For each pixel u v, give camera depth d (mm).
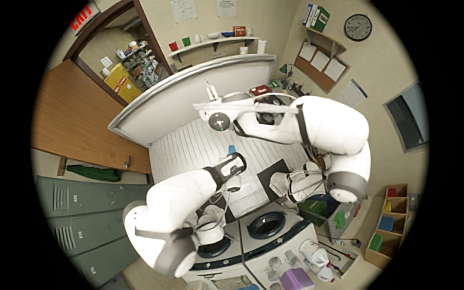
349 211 413
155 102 540
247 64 603
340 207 476
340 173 102
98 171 430
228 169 299
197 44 553
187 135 906
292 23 507
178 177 195
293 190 348
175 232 101
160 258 52
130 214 98
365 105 337
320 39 406
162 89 490
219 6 311
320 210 840
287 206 1212
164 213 114
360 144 63
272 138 262
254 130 323
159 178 757
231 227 1068
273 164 745
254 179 717
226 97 281
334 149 109
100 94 346
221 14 403
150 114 596
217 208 619
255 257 392
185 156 844
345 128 80
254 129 326
